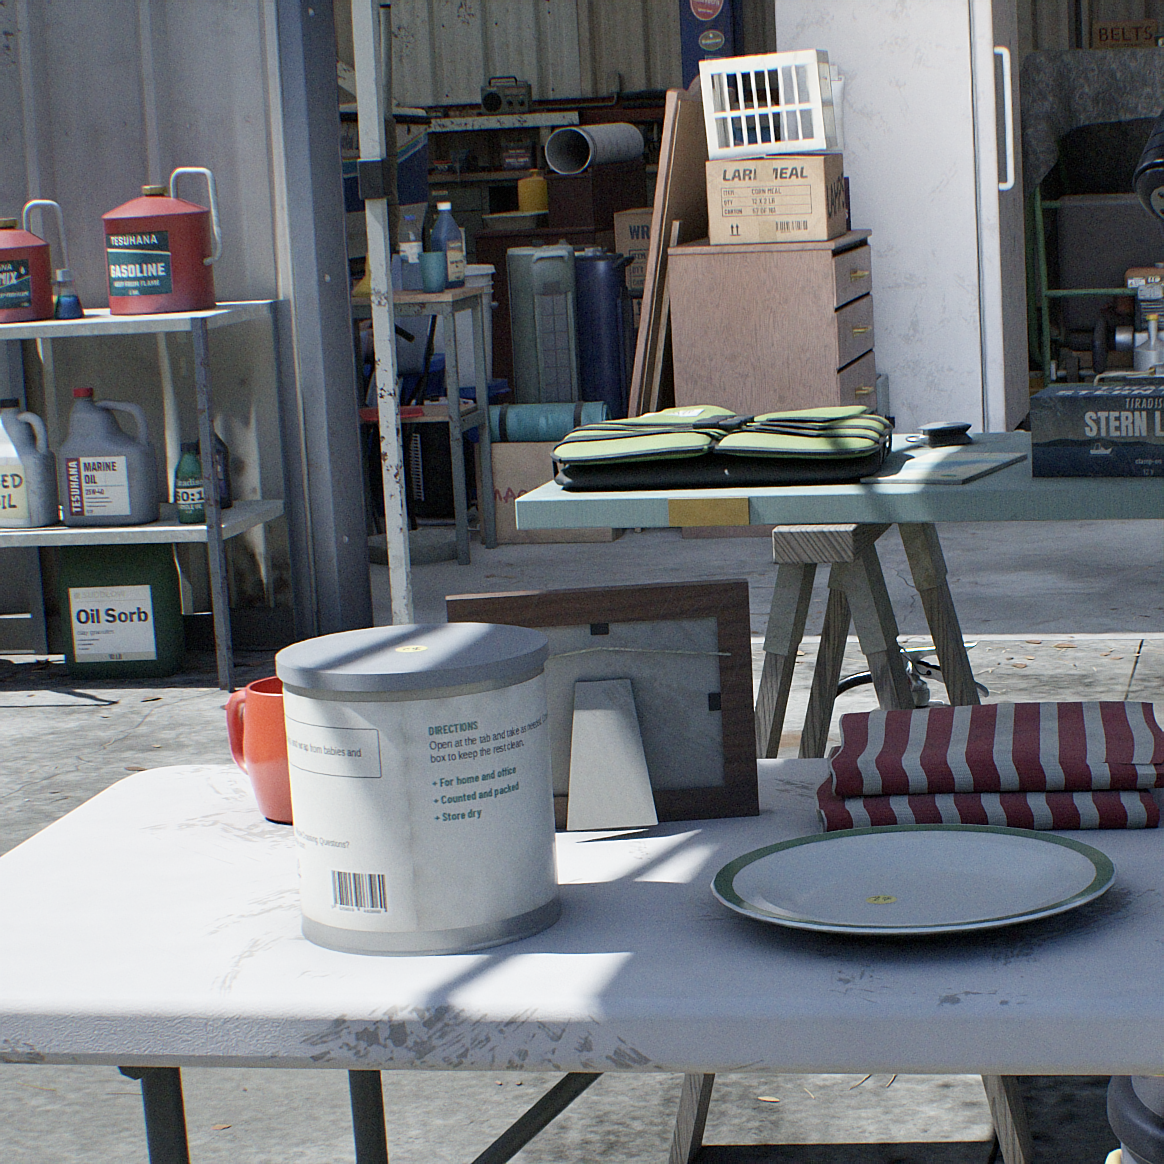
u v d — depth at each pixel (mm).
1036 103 10423
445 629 1806
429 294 7939
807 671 6376
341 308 6866
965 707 2076
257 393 6812
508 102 15986
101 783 5597
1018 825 1924
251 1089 3786
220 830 2026
